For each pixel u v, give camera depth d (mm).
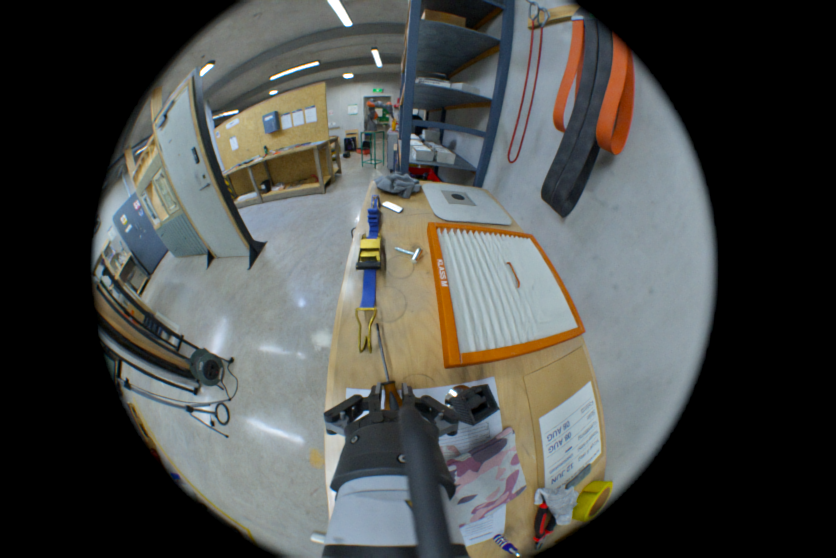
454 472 110
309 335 1072
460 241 404
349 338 258
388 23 739
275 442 499
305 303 1242
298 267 1486
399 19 653
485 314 269
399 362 238
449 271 328
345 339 256
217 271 1337
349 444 67
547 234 400
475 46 319
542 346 217
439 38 313
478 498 72
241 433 438
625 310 142
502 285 324
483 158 671
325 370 924
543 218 410
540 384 194
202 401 431
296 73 1879
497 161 615
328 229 1896
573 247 303
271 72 1368
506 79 348
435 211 510
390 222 475
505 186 594
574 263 302
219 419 419
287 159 2378
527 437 137
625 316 139
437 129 1509
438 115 1402
